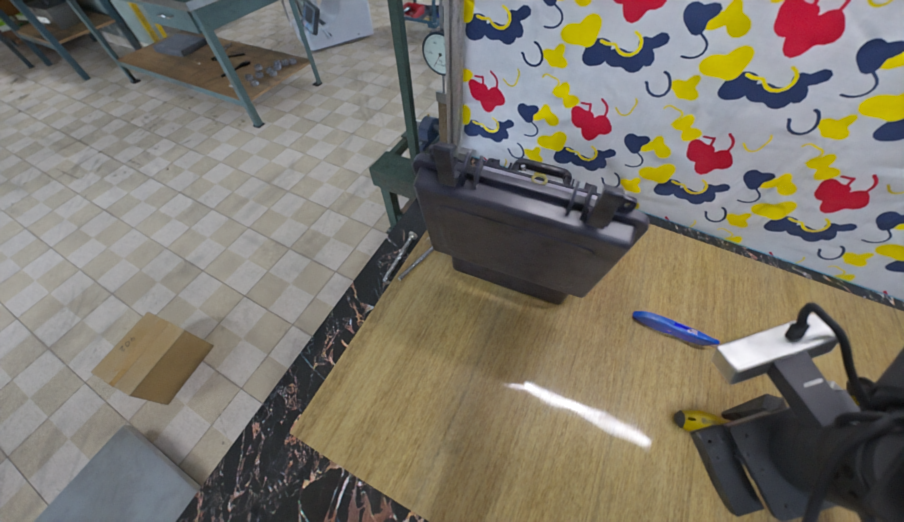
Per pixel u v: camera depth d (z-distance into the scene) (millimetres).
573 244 355
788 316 630
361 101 2421
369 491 467
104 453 1028
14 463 1068
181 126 2256
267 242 1656
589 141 714
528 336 609
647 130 639
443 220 417
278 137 2168
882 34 398
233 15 1837
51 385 1227
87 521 922
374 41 3043
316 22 2421
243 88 2025
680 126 604
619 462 489
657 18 498
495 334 611
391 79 2613
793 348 246
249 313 1427
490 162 680
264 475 475
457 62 678
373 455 494
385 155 1416
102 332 1361
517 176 653
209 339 1354
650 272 691
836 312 635
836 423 209
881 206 544
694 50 507
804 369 239
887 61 414
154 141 2156
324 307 1449
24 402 1187
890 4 377
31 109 2421
